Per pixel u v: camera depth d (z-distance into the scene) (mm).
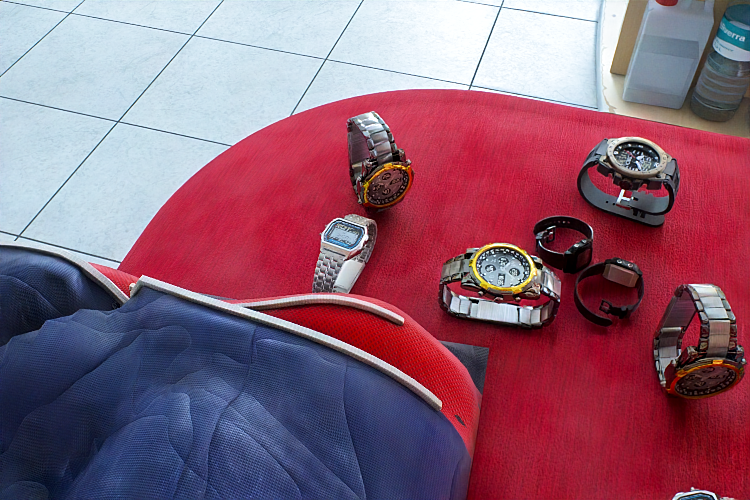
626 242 600
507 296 500
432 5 1703
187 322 338
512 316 548
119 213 1262
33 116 1441
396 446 334
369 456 323
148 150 1371
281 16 1677
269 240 604
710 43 1322
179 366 333
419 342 439
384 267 584
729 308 449
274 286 571
